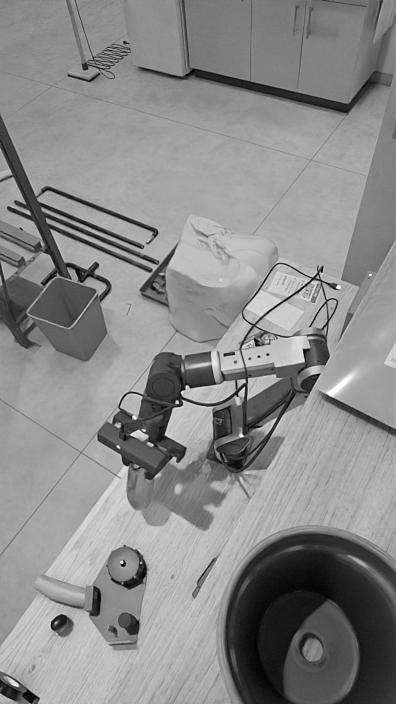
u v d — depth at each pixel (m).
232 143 3.166
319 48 3.007
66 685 0.854
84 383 2.167
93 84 3.776
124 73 3.842
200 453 1.089
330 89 3.159
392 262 0.607
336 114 3.268
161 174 3.030
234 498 1.024
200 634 0.406
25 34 4.426
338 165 2.943
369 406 0.489
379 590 0.339
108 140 3.300
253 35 3.178
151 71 3.826
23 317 2.215
